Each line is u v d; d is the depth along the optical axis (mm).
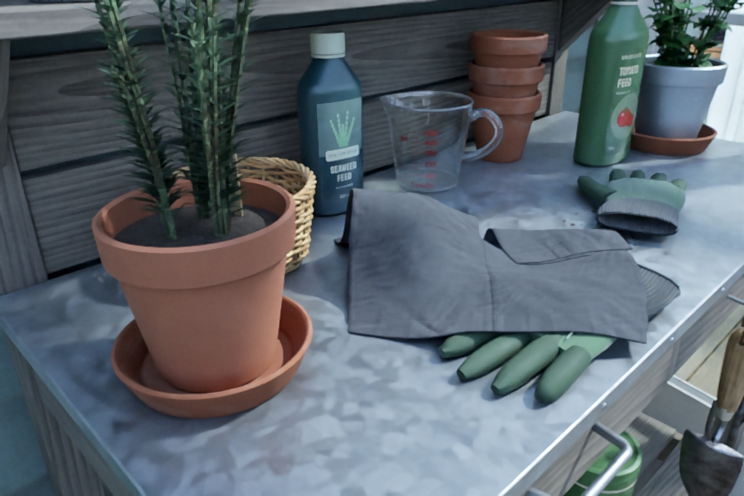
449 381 464
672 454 1164
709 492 832
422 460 392
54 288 599
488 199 800
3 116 498
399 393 452
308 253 662
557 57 1157
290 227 420
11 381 675
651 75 930
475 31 909
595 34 848
